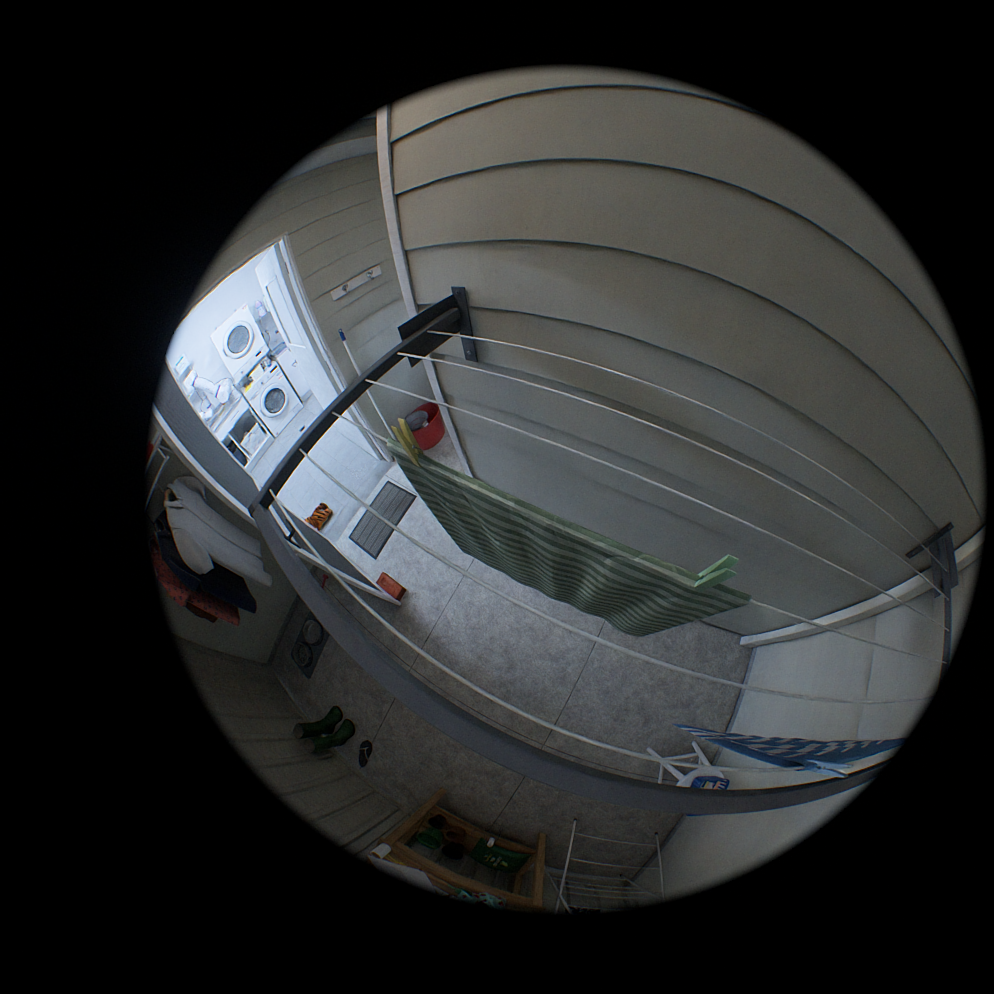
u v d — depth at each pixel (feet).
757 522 2.302
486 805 2.974
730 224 0.770
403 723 3.806
